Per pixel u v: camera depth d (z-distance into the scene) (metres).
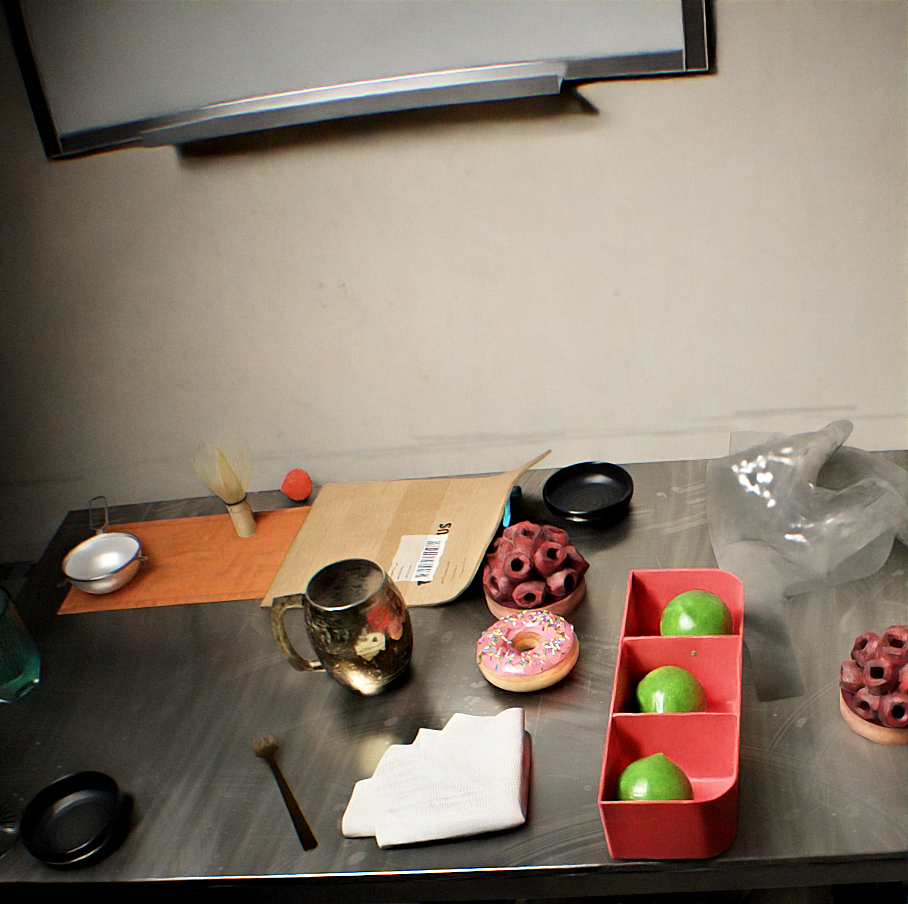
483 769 0.936
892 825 0.907
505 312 1.244
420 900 0.918
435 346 1.269
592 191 1.150
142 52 0.994
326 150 1.100
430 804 0.912
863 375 1.316
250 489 1.393
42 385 1.265
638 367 1.300
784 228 1.187
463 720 0.994
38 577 1.194
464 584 1.108
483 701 1.023
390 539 1.194
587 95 1.078
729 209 1.170
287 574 1.162
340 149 1.100
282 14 0.985
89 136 1.045
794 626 1.076
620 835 0.863
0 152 1.055
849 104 1.092
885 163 1.137
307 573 1.161
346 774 0.968
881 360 1.303
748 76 1.070
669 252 1.202
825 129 1.111
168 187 1.111
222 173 1.106
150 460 1.353
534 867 0.893
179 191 1.115
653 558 1.156
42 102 1.010
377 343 1.262
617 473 1.231
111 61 0.996
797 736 0.978
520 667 1.007
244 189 1.121
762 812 0.922
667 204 1.164
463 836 0.906
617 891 0.915
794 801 0.929
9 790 0.969
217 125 1.015
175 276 1.184
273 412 1.317
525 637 1.048
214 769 0.978
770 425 1.361
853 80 1.075
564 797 0.941
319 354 1.267
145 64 1.003
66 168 1.080
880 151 1.128
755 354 1.294
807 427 1.364
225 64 1.015
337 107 1.015
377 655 0.989
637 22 1.018
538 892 0.913
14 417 1.292
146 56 0.998
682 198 1.160
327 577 1.010
